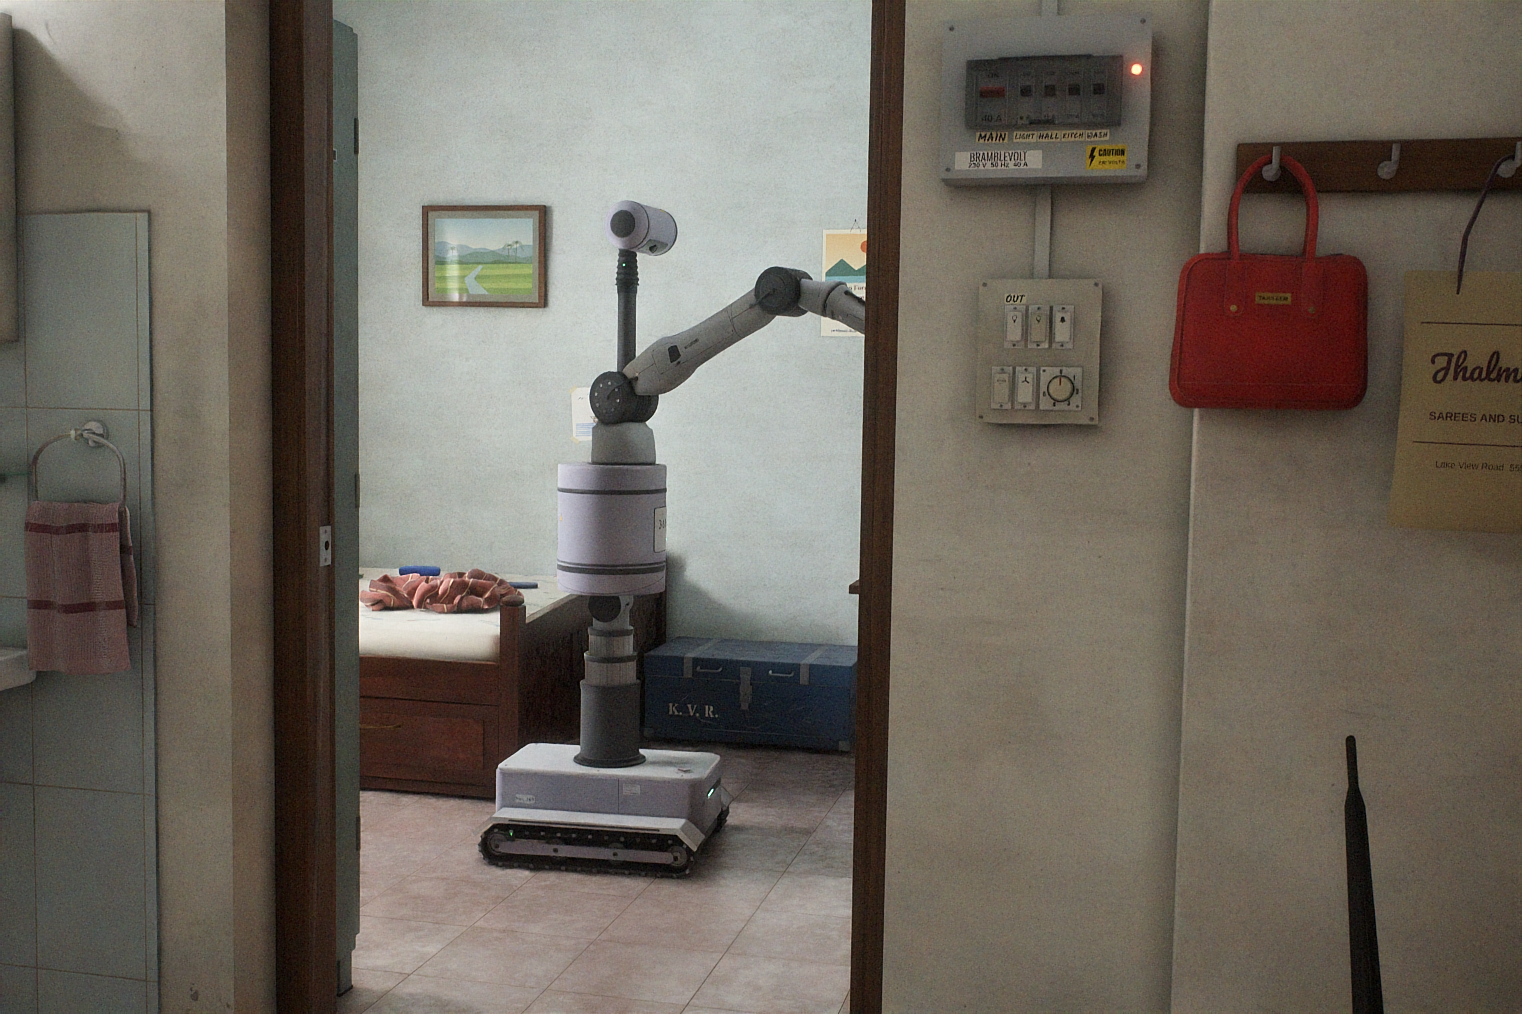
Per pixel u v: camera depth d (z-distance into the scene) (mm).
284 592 2463
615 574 4003
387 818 4441
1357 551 1862
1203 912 1935
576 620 5072
